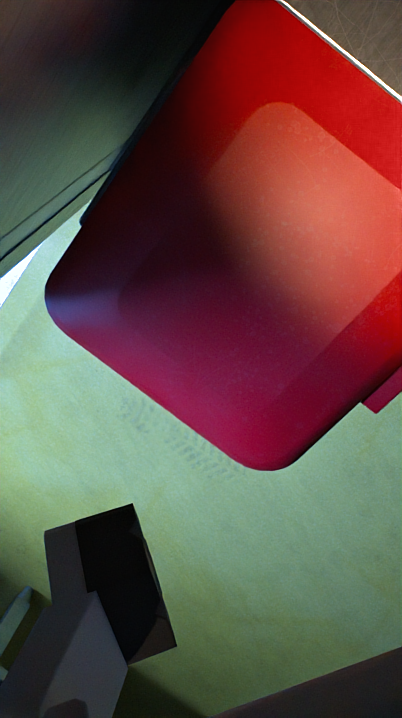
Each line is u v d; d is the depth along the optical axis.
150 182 0.776
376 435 1.613
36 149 0.773
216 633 1.986
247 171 0.743
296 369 0.826
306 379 0.830
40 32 0.552
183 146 0.751
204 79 0.720
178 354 0.853
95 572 0.120
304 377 0.829
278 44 0.689
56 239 1.588
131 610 0.121
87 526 0.128
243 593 1.902
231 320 0.819
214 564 1.882
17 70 0.564
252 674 2.021
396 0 0.431
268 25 0.685
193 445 1.738
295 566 1.824
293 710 0.086
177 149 0.754
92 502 1.887
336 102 0.698
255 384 0.847
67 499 1.902
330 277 0.771
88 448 1.814
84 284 0.846
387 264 0.751
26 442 1.852
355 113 0.699
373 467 1.650
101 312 0.855
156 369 0.872
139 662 2.106
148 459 1.786
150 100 1.204
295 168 0.731
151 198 0.782
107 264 0.828
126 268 0.822
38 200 0.957
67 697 0.108
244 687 2.051
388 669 0.088
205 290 0.811
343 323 0.790
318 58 0.687
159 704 2.165
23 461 1.881
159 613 0.124
